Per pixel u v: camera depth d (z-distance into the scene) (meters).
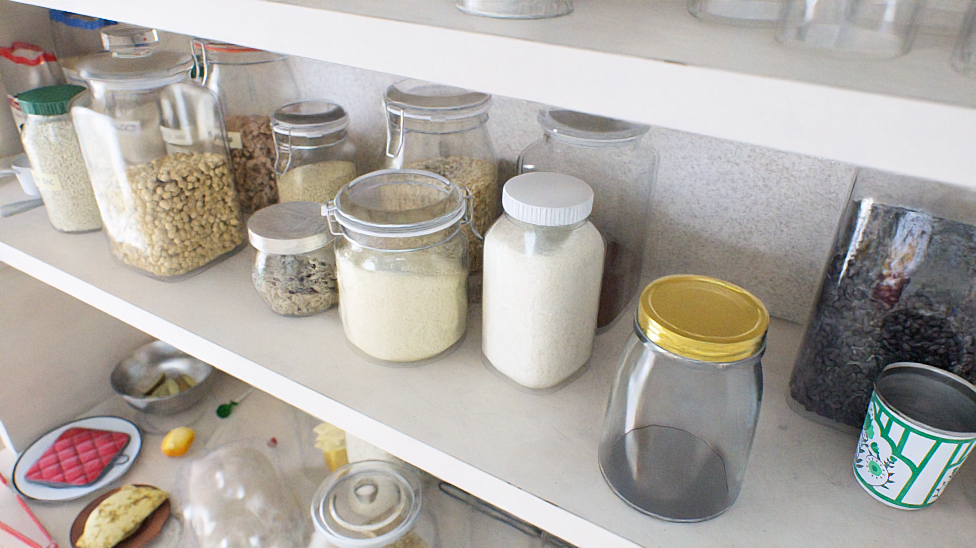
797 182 0.681
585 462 0.566
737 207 0.725
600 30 0.392
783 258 0.723
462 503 1.185
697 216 0.752
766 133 0.326
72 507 1.160
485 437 0.588
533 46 0.368
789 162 0.677
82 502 1.170
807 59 0.343
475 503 1.185
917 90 0.298
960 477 0.560
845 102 0.302
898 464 0.505
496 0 0.411
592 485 0.545
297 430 1.327
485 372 0.663
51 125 0.817
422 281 0.614
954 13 0.463
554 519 0.535
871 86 0.302
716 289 0.500
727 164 0.710
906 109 0.292
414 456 0.597
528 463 0.564
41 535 1.112
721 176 0.719
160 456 1.263
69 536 1.091
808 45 0.370
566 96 0.371
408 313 0.628
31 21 1.075
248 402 1.392
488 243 0.599
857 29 0.410
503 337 0.623
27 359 1.225
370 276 0.612
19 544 1.096
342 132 0.976
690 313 0.472
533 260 0.565
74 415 1.338
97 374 1.356
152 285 0.784
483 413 0.614
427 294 0.623
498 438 0.587
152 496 1.141
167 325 0.729
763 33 0.394
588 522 0.516
